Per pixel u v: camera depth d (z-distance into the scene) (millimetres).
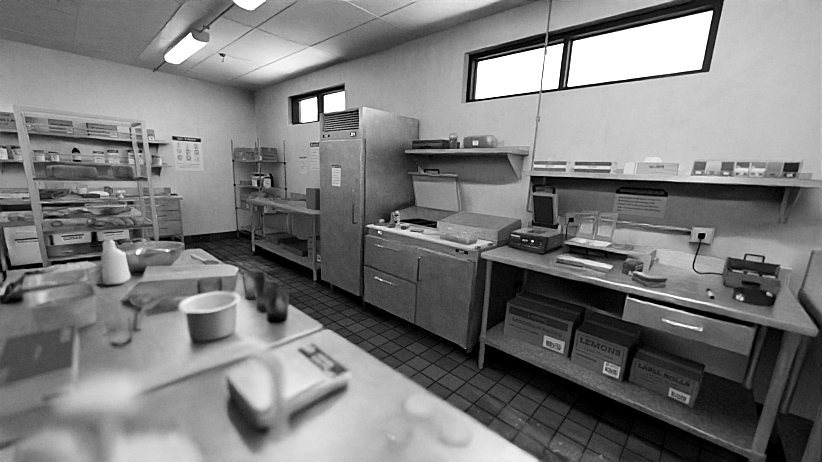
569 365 2068
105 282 1358
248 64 4516
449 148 3037
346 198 3213
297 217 5557
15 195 3852
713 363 2081
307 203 4174
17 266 3884
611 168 2141
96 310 1141
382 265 2973
